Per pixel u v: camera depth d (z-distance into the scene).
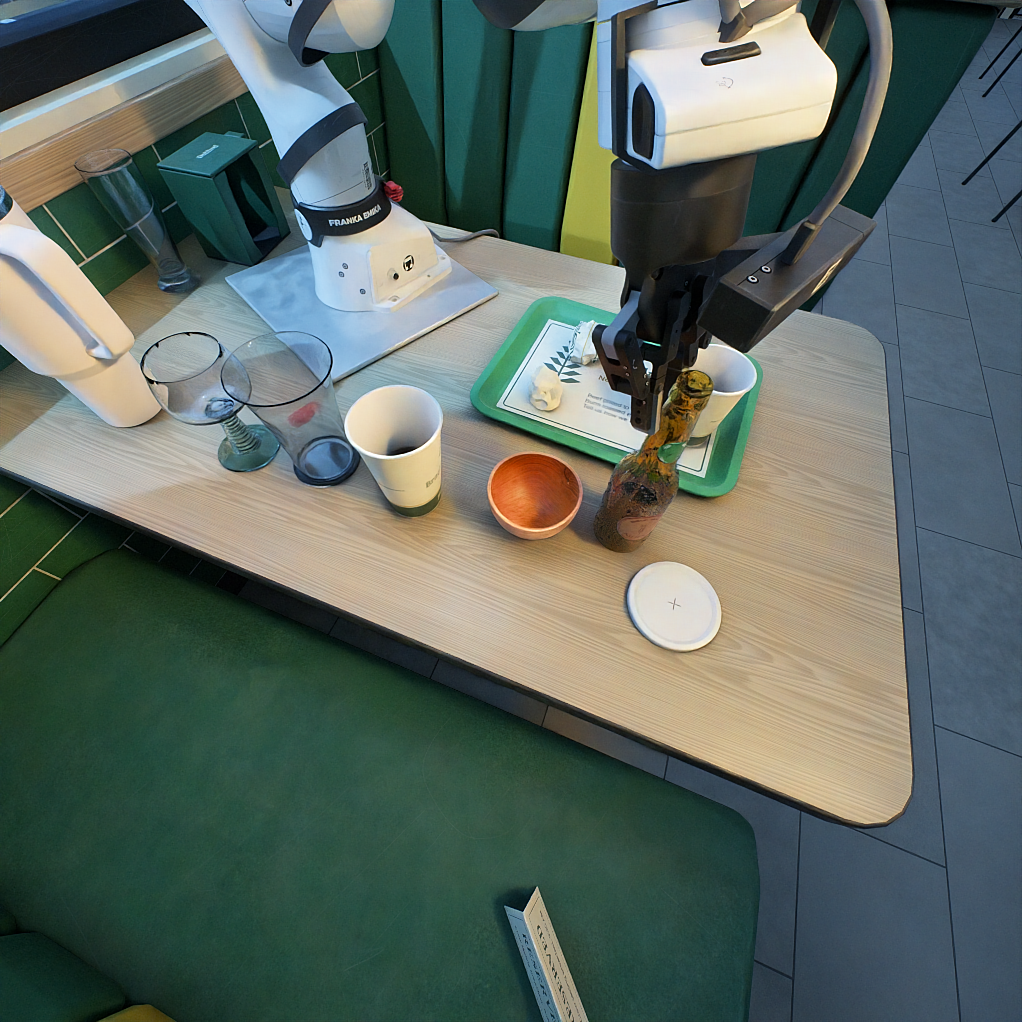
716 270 0.254
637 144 0.200
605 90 0.217
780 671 0.436
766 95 0.163
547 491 0.516
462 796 0.618
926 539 1.366
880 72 0.172
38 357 0.461
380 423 0.463
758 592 0.476
